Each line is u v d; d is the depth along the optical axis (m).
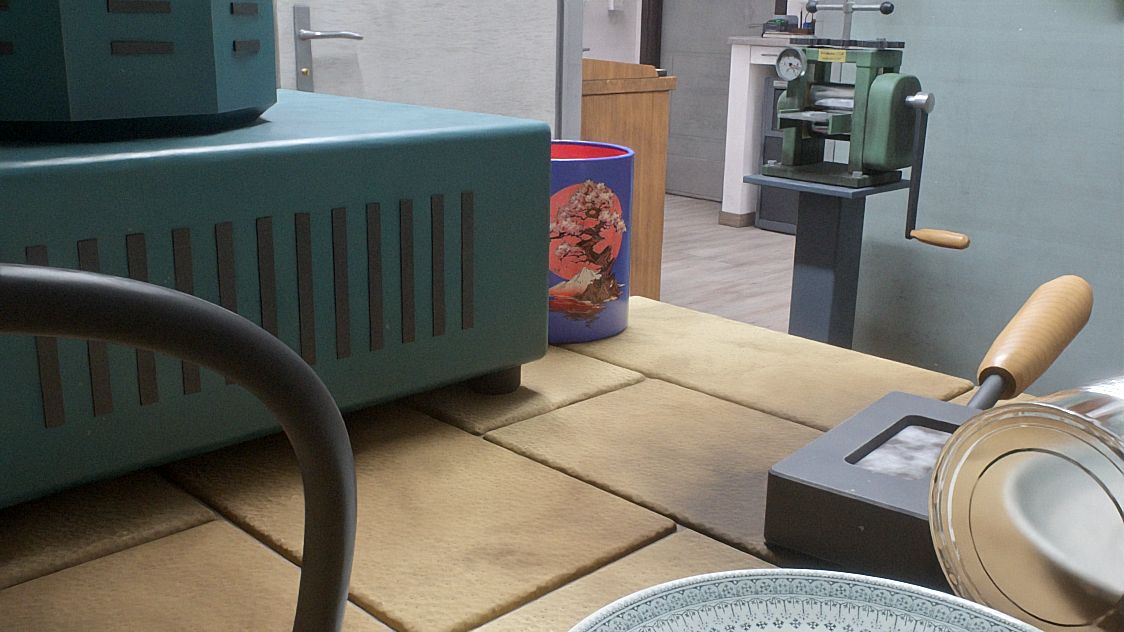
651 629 0.297
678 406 0.513
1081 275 2.249
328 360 0.436
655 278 4.028
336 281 0.431
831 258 2.230
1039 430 0.304
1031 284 2.325
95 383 0.371
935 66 2.390
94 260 0.362
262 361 0.100
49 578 0.349
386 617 0.334
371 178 0.433
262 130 0.435
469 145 0.464
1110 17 2.125
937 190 2.437
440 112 0.524
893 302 2.562
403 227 0.448
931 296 2.492
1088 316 0.523
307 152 0.411
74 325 0.089
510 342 0.505
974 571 0.329
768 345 0.609
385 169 0.437
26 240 0.346
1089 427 0.293
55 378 0.361
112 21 0.382
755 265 5.108
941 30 2.367
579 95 3.348
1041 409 0.304
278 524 0.388
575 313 0.599
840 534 0.362
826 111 2.238
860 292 2.619
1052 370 2.326
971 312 2.431
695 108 6.771
